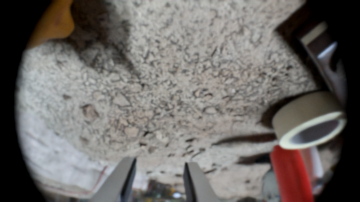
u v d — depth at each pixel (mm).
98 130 216
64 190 942
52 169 817
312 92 183
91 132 221
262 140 304
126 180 71
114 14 114
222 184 599
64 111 221
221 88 183
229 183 613
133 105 204
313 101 174
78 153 1008
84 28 123
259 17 115
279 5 105
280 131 208
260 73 162
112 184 65
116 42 135
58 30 83
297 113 183
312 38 103
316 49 98
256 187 612
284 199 215
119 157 258
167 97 197
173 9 113
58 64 151
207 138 297
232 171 517
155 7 112
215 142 313
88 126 219
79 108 210
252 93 189
